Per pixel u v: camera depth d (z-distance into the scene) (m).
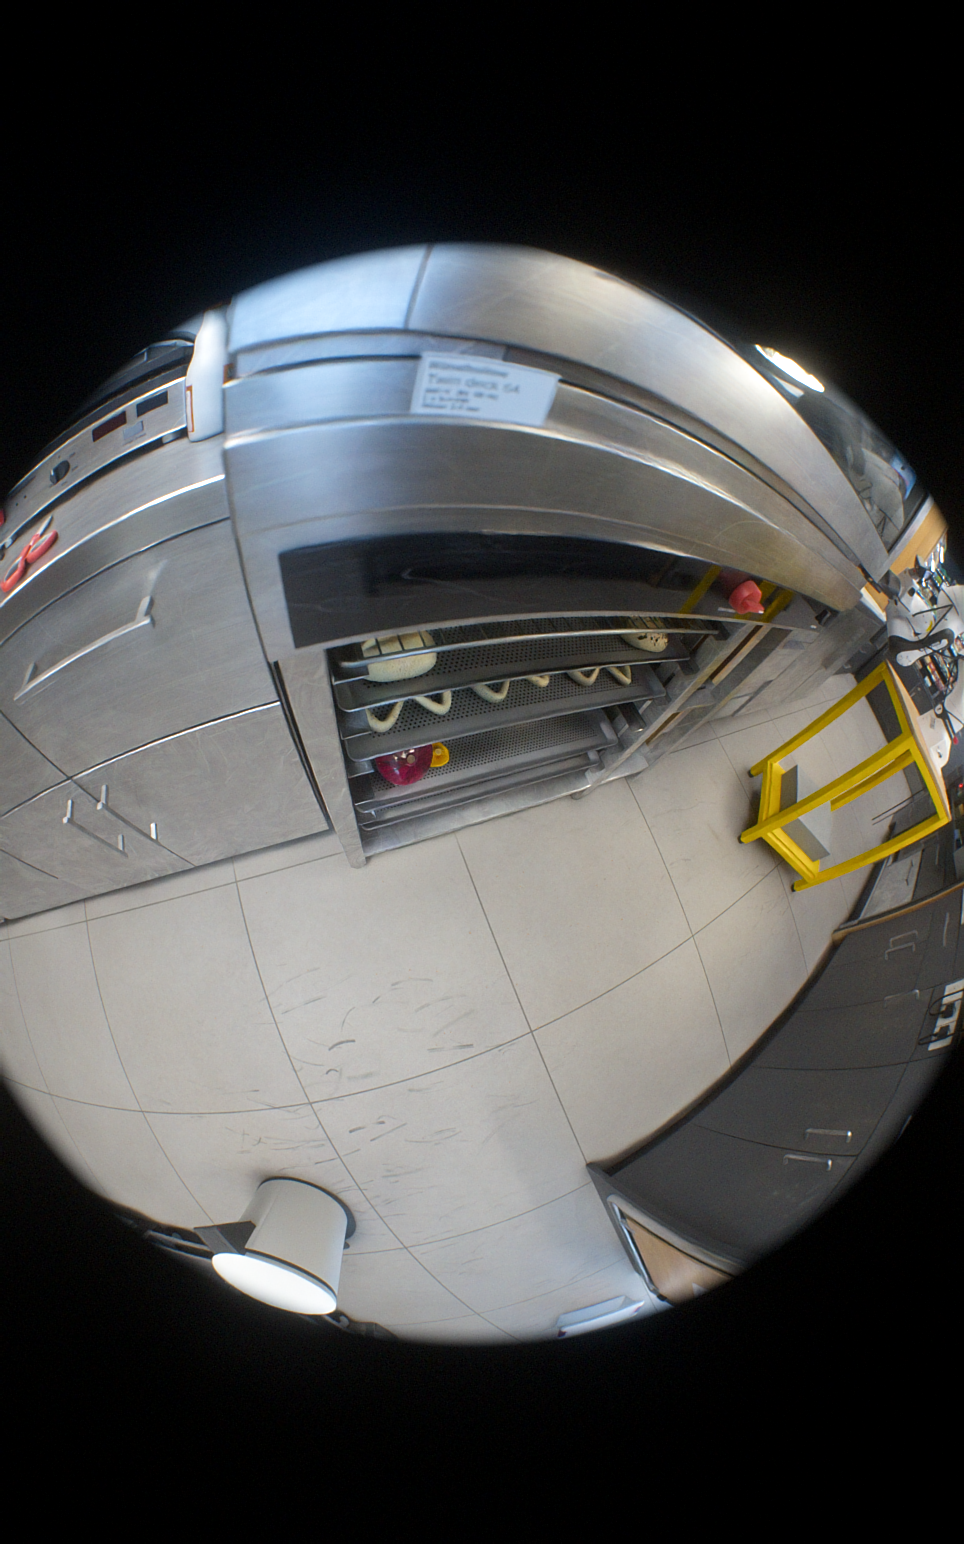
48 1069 0.383
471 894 0.991
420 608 0.237
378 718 0.562
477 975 0.910
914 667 1.641
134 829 0.439
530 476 0.156
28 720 0.206
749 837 1.178
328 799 0.540
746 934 1.089
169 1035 0.658
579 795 1.112
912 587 0.297
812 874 1.096
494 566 0.223
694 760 1.337
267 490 0.116
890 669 0.611
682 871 1.136
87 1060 0.501
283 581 0.175
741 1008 0.974
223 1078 0.655
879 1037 0.401
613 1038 0.890
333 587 0.194
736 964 1.037
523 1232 0.572
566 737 0.864
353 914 0.914
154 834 0.510
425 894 0.969
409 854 1.003
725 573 0.283
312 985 0.822
